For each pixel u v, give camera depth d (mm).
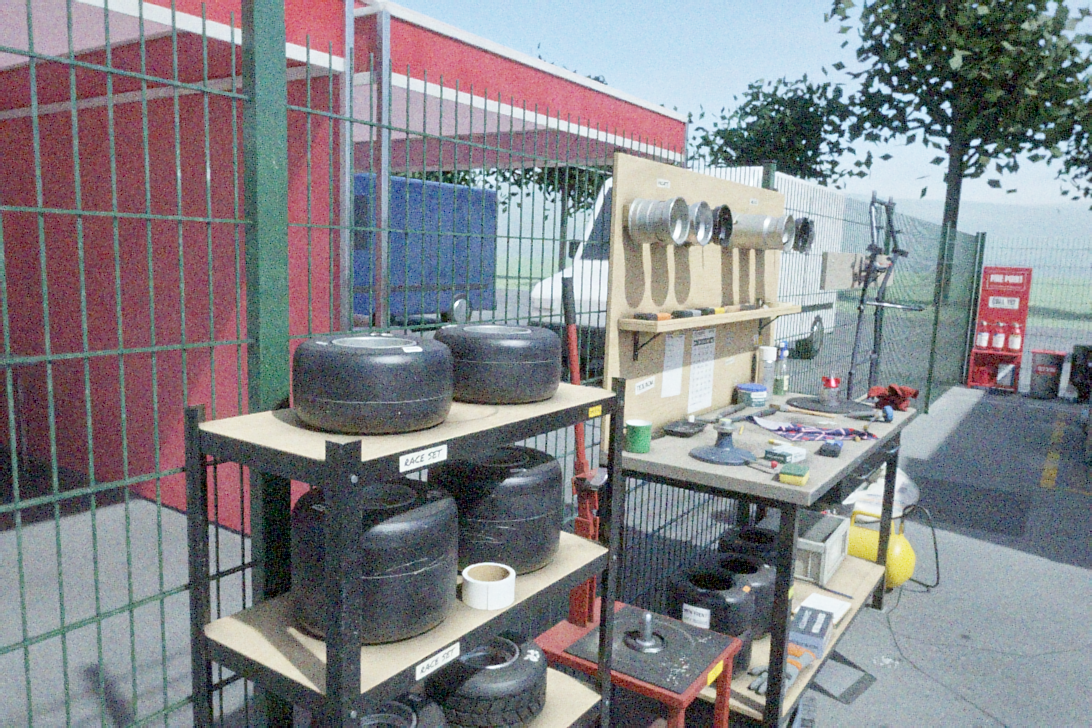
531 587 1509
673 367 2691
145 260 4147
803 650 2475
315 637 1288
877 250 4450
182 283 1252
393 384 1205
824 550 3043
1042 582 3707
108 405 4519
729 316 2712
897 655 2966
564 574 1575
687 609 2341
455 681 1581
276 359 1392
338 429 1216
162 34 3837
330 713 1119
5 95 4826
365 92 6627
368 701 1148
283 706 1492
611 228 2271
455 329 1538
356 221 11778
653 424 2614
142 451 4353
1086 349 8672
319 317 3429
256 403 1384
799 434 2672
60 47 4305
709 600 2313
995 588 3618
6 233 4990
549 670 1867
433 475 1567
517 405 1505
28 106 4680
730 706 2246
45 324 1093
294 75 3355
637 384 2485
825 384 3205
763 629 2609
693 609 2329
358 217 11801
